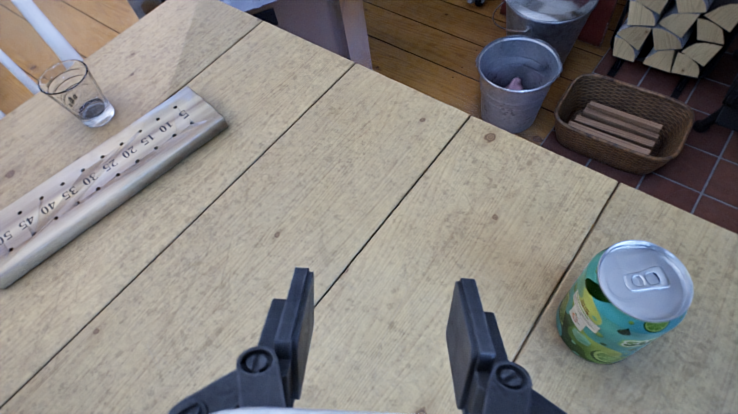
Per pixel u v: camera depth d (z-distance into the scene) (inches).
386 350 16.41
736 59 60.32
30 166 22.86
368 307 17.30
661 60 55.92
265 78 24.42
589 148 52.77
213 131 22.29
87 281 19.15
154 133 22.06
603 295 12.29
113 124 23.80
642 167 50.71
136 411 16.23
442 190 19.64
